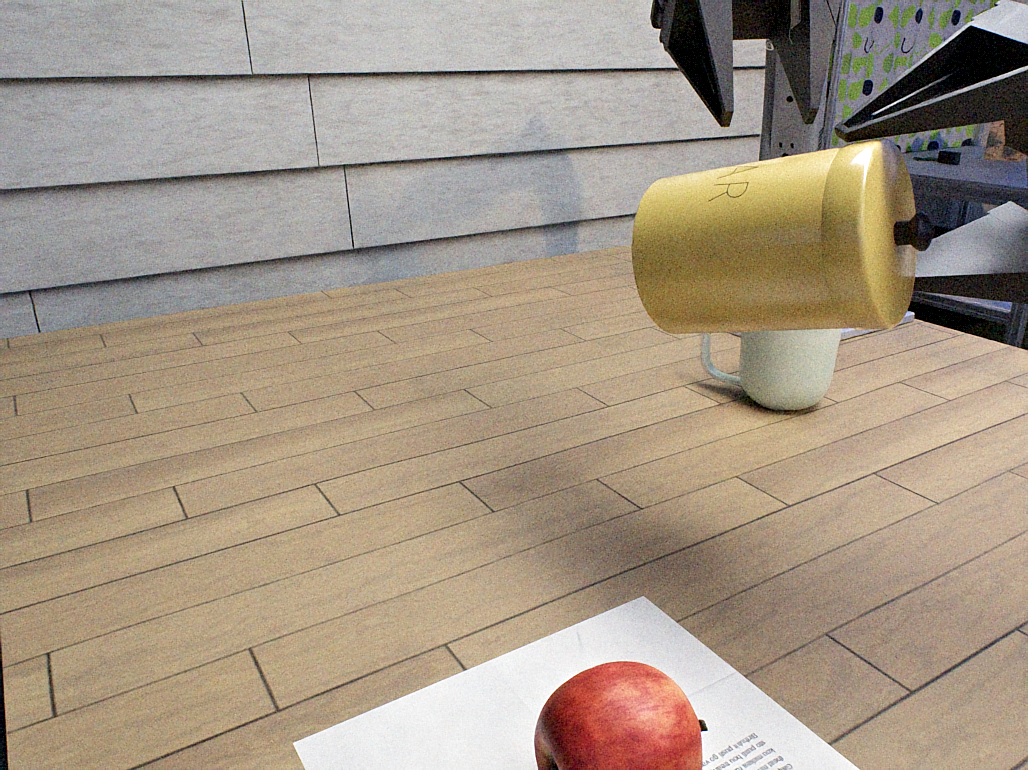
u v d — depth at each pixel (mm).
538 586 492
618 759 300
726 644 444
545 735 320
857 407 738
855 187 376
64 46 899
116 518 565
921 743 380
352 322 973
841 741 381
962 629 455
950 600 479
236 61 993
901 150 4187
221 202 1042
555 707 321
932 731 387
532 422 710
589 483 609
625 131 1331
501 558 520
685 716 316
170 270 1028
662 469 630
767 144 890
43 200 941
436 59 1125
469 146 1193
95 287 999
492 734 385
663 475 621
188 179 1016
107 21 915
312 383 794
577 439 679
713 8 459
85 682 418
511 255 1297
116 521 562
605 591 488
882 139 397
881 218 389
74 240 966
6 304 954
